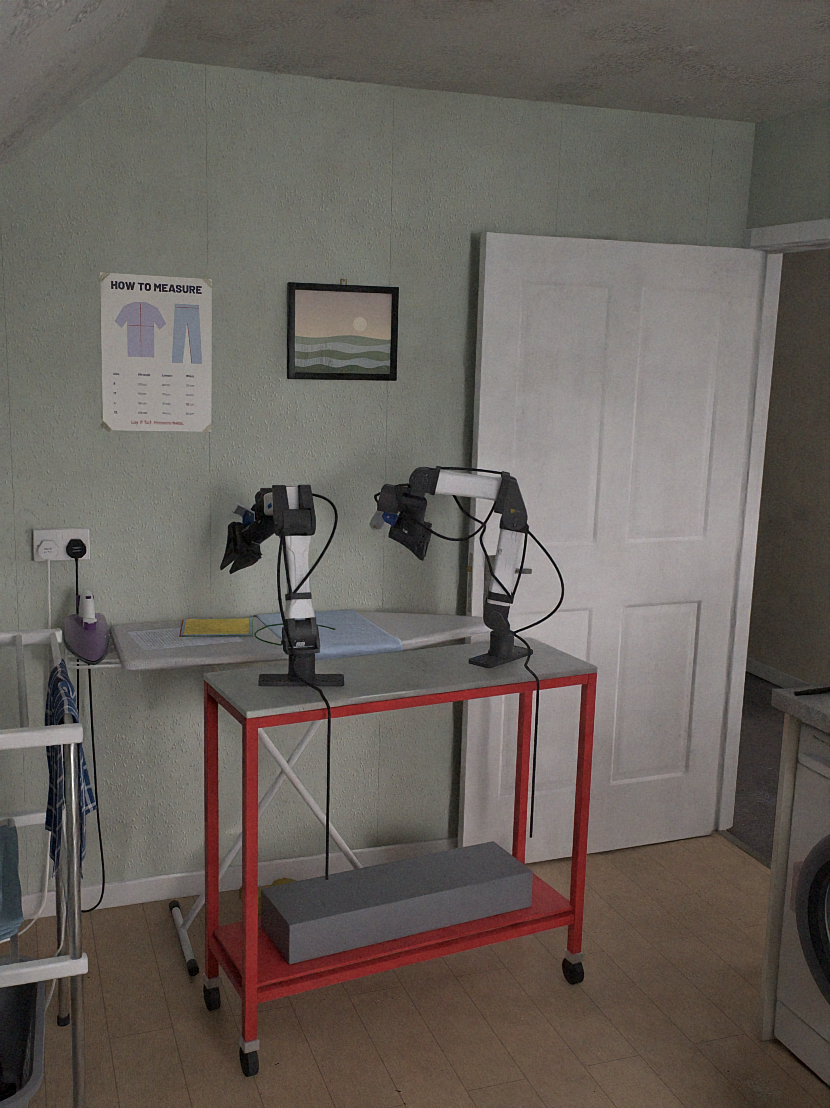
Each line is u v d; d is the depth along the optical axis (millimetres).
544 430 3448
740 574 3859
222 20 2617
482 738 3570
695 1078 2680
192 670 3347
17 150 2808
